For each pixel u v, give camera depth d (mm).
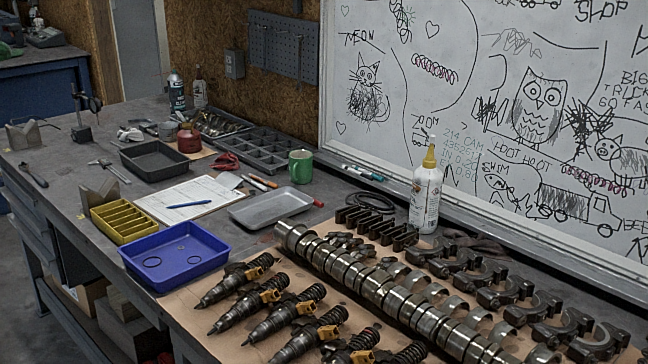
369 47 1707
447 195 1649
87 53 3413
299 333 1140
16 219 2260
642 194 1251
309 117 2091
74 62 3392
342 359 1072
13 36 3456
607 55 1216
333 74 1858
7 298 2686
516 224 1506
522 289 1301
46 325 2523
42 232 1947
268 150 2071
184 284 1351
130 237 1466
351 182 1876
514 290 1294
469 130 1534
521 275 1415
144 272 1317
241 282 1311
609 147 1272
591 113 1279
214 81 2497
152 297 1304
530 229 1478
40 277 2515
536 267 1448
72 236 1695
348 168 1857
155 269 1398
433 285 1302
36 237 2137
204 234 1496
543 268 1445
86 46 3446
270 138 2166
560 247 1428
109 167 1925
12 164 1948
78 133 2106
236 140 2134
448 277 1394
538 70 1339
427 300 1202
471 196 1595
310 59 1962
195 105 2484
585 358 1115
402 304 1195
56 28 3724
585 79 1265
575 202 1372
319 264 1356
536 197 1446
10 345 2402
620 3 1166
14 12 3946
